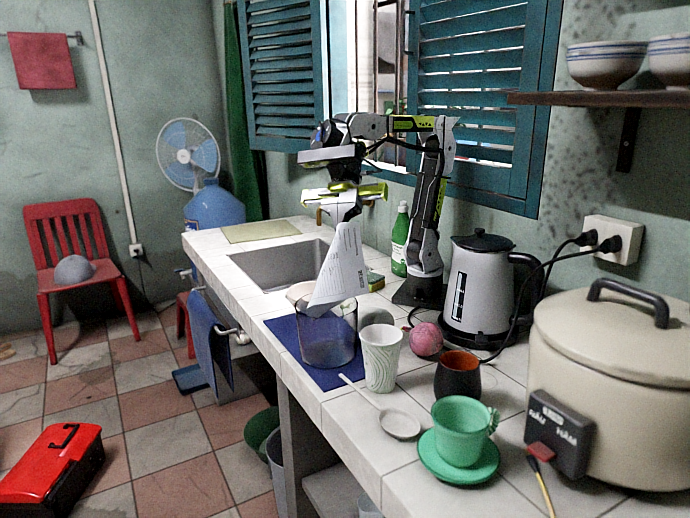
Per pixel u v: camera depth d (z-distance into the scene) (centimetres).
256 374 218.0
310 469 127.0
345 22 169.3
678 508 62.7
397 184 148.4
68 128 267.5
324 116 175.1
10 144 256.8
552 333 65.6
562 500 64.3
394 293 126.4
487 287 98.5
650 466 60.3
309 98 178.5
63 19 252.4
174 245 314.8
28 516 154.4
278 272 176.3
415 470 69.9
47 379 236.6
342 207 94.5
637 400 57.7
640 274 86.3
